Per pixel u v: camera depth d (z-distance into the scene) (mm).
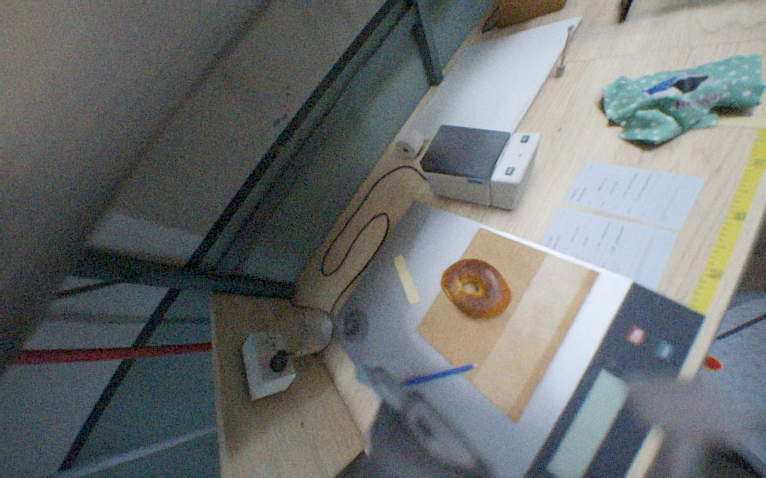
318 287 596
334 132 560
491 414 233
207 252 455
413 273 373
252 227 479
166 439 562
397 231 439
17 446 320
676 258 247
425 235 395
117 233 337
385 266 415
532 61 514
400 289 373
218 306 427
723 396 53
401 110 703
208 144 381
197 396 585
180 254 420
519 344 245
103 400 409
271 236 555
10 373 290
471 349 270
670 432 59
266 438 264
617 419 197
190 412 588
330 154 580
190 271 427
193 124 354
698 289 227
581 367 211
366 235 581
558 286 250
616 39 424
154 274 366
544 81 477
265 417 288
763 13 297
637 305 219
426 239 390
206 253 455
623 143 335
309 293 606
